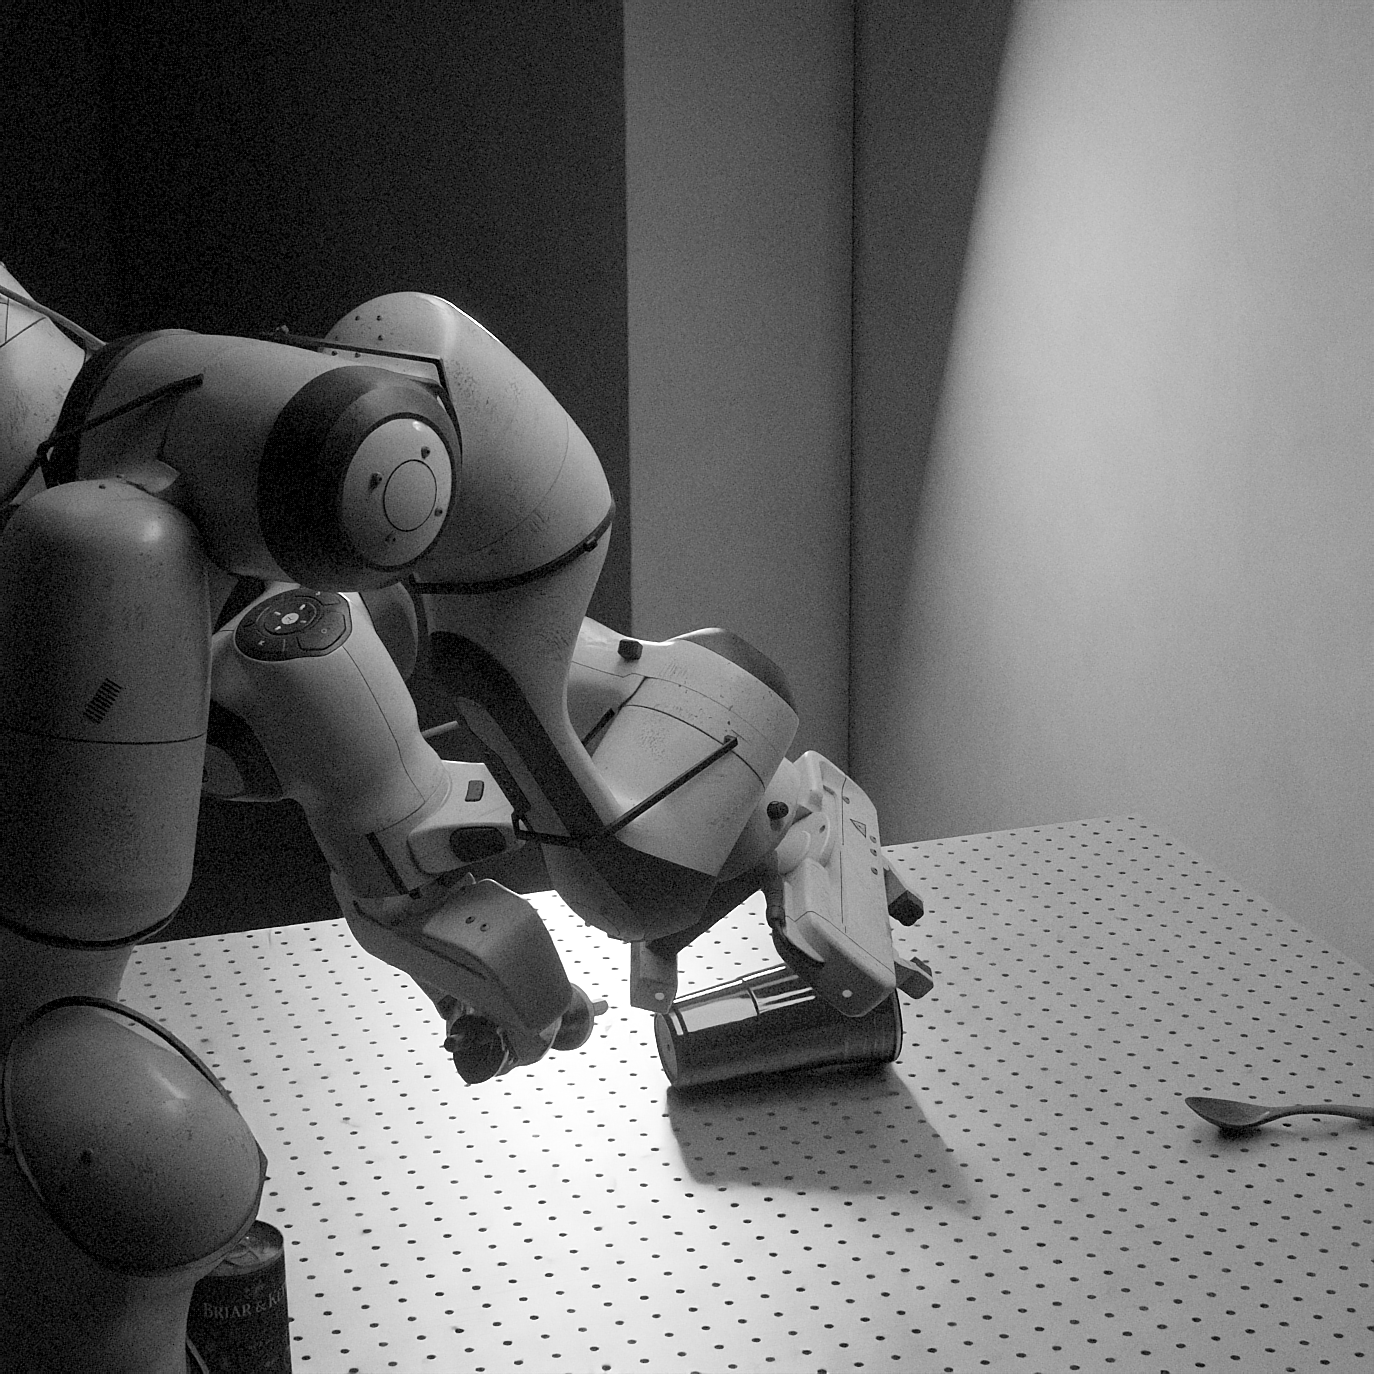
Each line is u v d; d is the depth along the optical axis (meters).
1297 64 2.573
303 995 2.341
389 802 1.677
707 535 3.581
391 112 4.389
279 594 1.680
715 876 1.624
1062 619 3.133
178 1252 1.252
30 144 6.742
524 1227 1.959
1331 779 2.657
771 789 1.727
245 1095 2.160
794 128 3.473
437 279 4.246
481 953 1.683
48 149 6.761
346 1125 2.111
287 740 1.654
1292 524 2.671
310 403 1.273
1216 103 2.711
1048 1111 2.127
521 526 1.431
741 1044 2.135
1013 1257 1.914
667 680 1.622
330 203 4.826
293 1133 2.098
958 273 3.278
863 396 3.571
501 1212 1.980
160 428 1.313
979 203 3.207
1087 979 2.363
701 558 3.586
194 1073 1.293
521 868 4.173
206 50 5.672
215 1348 1.711
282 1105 2.143
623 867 1.570
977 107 3.185
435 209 4.215
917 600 3.487
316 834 1.703
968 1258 1.913
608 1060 2.218
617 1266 1.906
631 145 3.404
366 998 2.334
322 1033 2.268
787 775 1.741
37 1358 1.309
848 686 3.713
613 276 3.494
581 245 3.596
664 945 1.801
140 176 6.534
